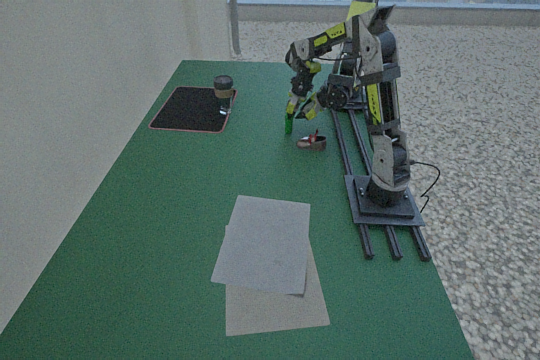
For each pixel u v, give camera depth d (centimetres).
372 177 74.9
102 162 108.0
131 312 59.8
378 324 58.5
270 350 54.9
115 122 116.2
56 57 83.8
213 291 63.2
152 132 107.2
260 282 64.7
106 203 81.5
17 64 71.1
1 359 53.5
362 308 60.8
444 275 155.9
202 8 215.8
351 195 80.9
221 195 84.1
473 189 204.0
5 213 69.0
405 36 447.5
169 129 108.2
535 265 160.8
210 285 64.2
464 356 54.4
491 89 318.1
